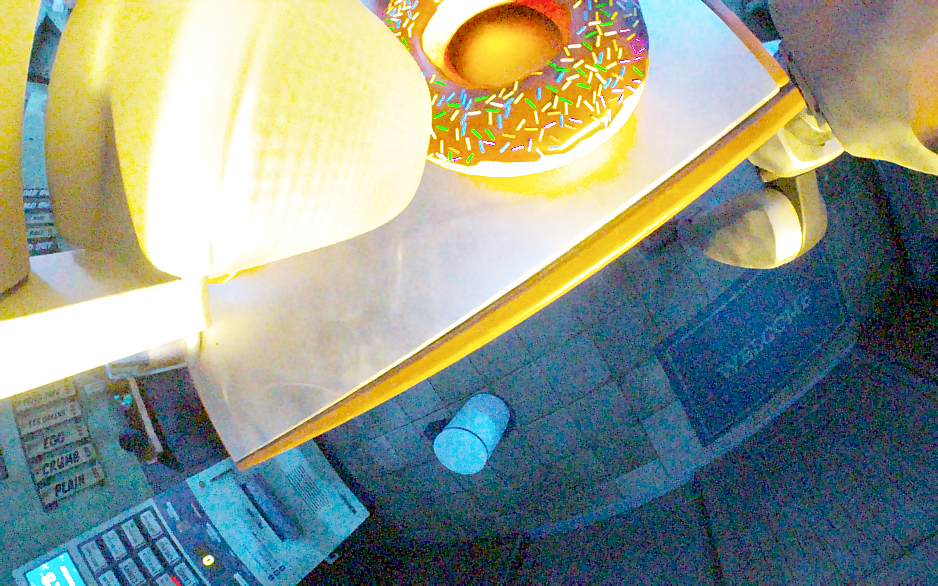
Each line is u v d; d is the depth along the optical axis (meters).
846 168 0.558
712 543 0.555
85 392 0.634
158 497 0.576
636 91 0.079
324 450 1.461
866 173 0.514
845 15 0.050
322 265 0.153
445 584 0.979
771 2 0.098
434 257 0.131
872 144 0.075
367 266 0.143
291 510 1.045
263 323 0.180
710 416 0.862
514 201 0.118
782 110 0.074
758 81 0.075
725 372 0.837
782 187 0.229
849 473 0.330
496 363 1.123
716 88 0.084
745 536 0.463
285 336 0.172
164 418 0.980
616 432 0.997
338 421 0.166
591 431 1.029
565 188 0.111
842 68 0.071
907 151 0.052
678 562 0.579
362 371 0.151
